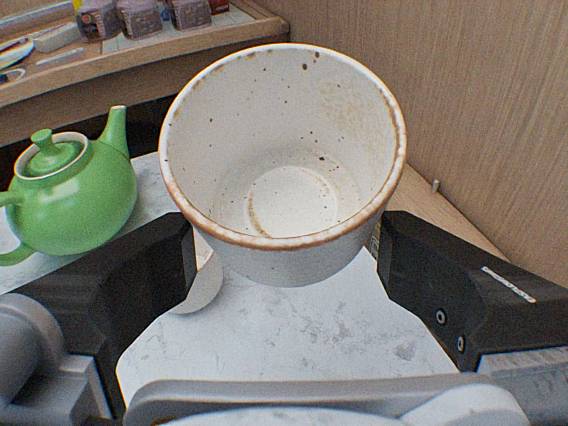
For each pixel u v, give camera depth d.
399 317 0.342
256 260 0.114
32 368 0.056
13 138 0.636
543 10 0.257
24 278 0.391
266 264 0.117
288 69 0.143
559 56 0.260
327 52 0.132
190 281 0.134
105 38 0.707
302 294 0.366
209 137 0.151
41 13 0.873
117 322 0.097
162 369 0.316
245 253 0.109
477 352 0.063
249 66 0.139
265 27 0.680
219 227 0.104
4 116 0.603
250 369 0.314
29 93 0.576
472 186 0.411
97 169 0.372
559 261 0.323
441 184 0.462
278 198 0.172
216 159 0.163
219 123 0.152
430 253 0.106
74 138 0.396
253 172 0.178
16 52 0.717
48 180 0.342
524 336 0.065
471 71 0.356
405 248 0.115
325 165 0.177
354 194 0.170
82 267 0.095
